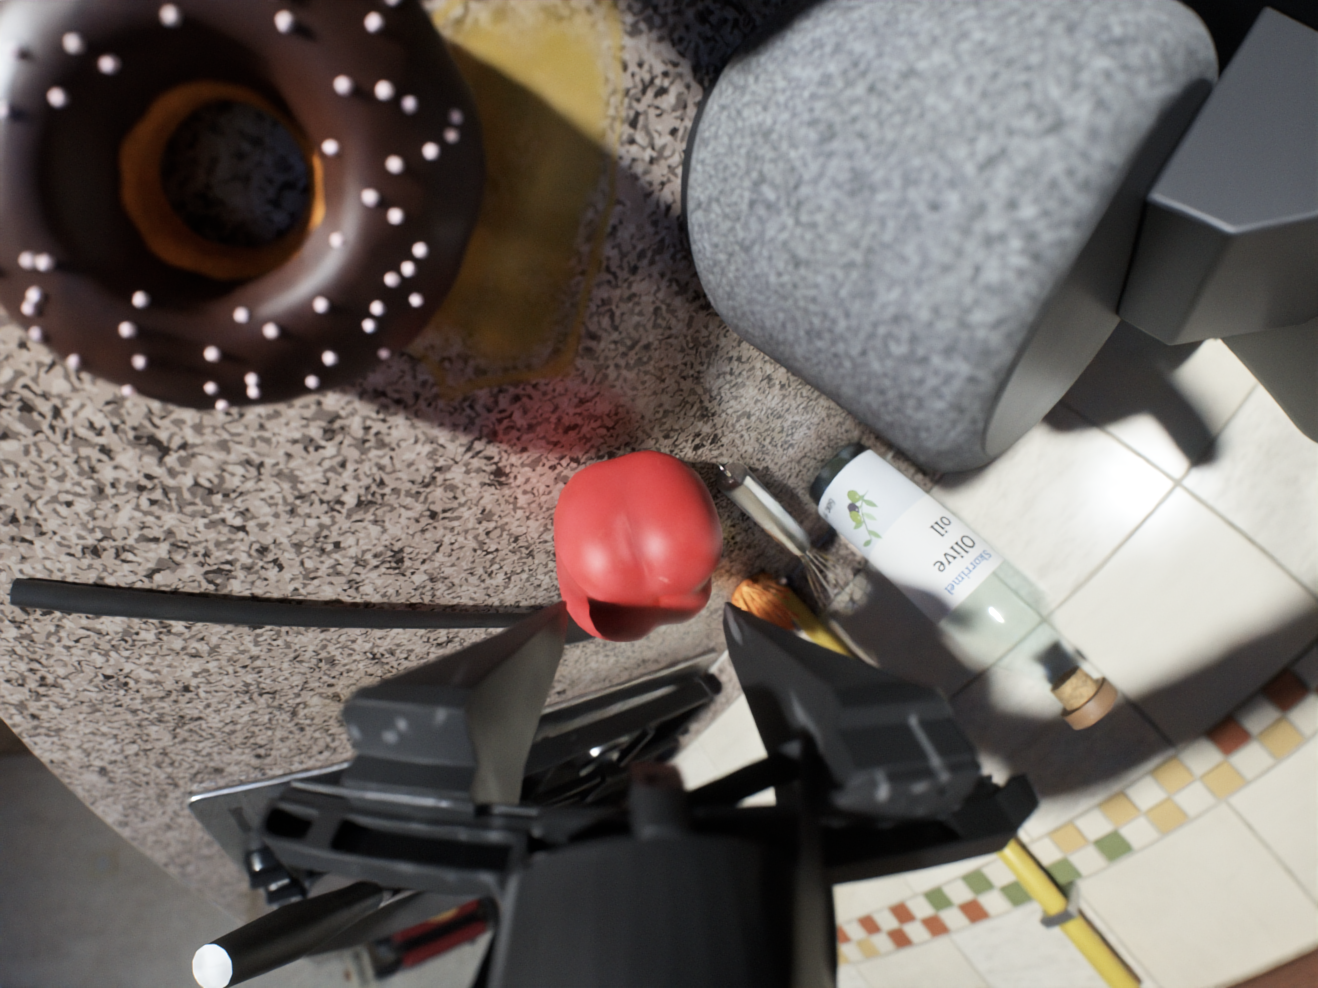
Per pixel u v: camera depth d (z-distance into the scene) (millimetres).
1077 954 262
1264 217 51
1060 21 50
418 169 72
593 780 477
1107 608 291
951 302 75
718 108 105
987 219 64
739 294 132
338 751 253
